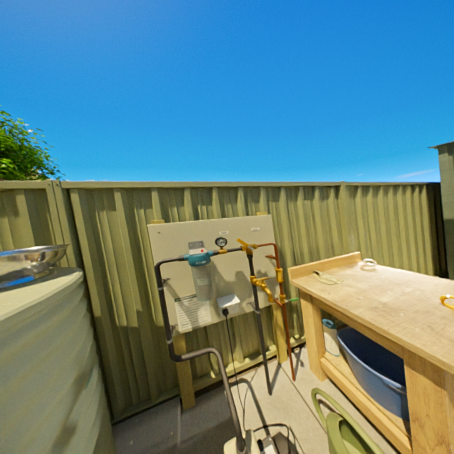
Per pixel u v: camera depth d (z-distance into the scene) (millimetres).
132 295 661
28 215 540
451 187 1306
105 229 636
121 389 645
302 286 695
